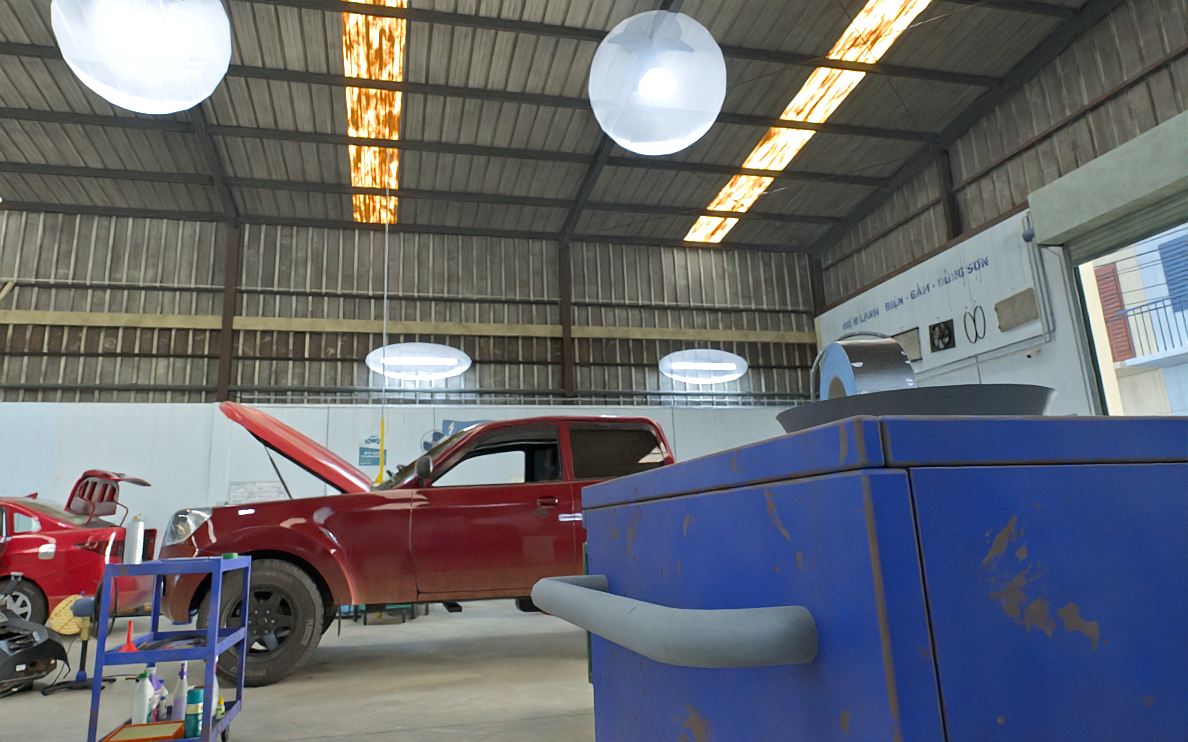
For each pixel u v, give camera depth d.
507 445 7.012
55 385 11.156
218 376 11.603
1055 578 0.314
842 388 0.747
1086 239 8.728
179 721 3.120
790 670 0.357
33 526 10.593
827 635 0.328
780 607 0.347
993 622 0.303
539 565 5.259
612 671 0.631
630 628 0.370
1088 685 0.306
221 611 4.769
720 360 13.311
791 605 0.357
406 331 12.446
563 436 5.696
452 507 5.240
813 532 0.341
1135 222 8.166
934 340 11.142
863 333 0.735
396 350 12.575
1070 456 0.330
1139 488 0.334
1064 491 0.325
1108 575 0.320
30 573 7.295
